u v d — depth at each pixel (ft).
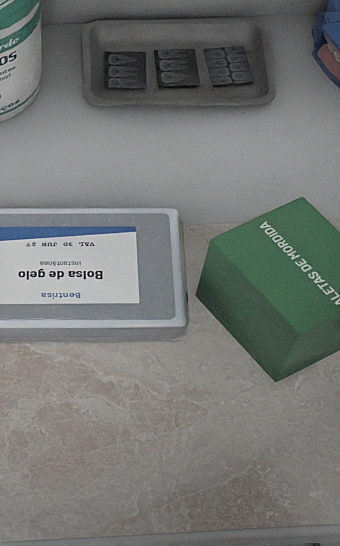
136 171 3.477
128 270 3.181
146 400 3.128
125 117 3.570
